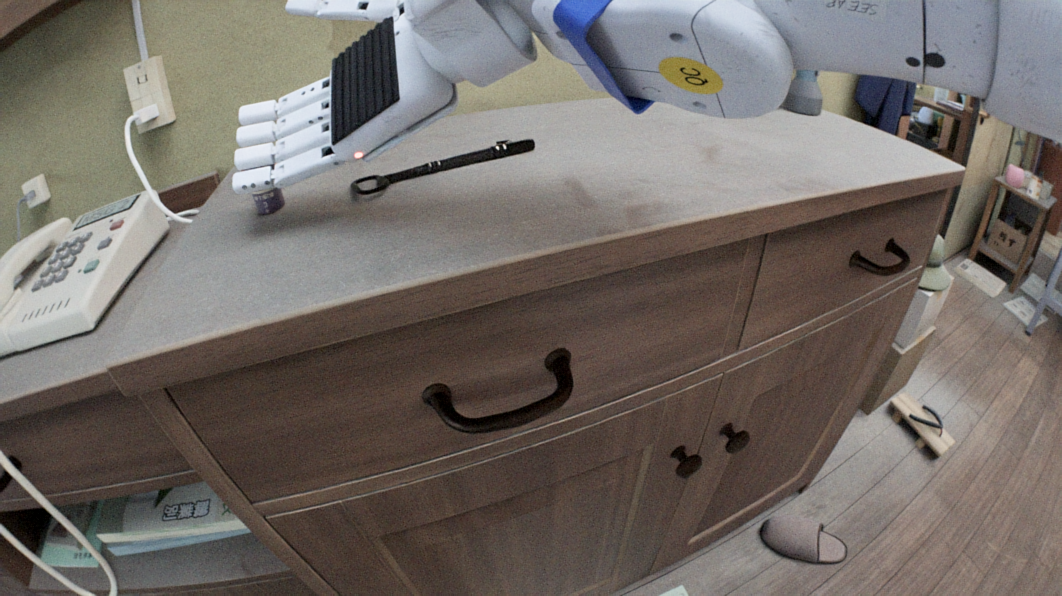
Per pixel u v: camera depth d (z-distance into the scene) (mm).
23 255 279
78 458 272
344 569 386
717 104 184
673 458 479
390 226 297
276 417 264
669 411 424
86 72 363
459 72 221
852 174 366
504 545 460
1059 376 954
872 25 106
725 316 377
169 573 419
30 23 255
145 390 204
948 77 100
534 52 241
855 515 812
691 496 578
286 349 228
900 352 916
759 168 370
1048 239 1919
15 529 342
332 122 254
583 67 203
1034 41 57
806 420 616
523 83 621
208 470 265
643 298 326
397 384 286
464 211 309
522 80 618
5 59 273
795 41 136
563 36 181
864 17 105
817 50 134
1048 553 499
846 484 886
